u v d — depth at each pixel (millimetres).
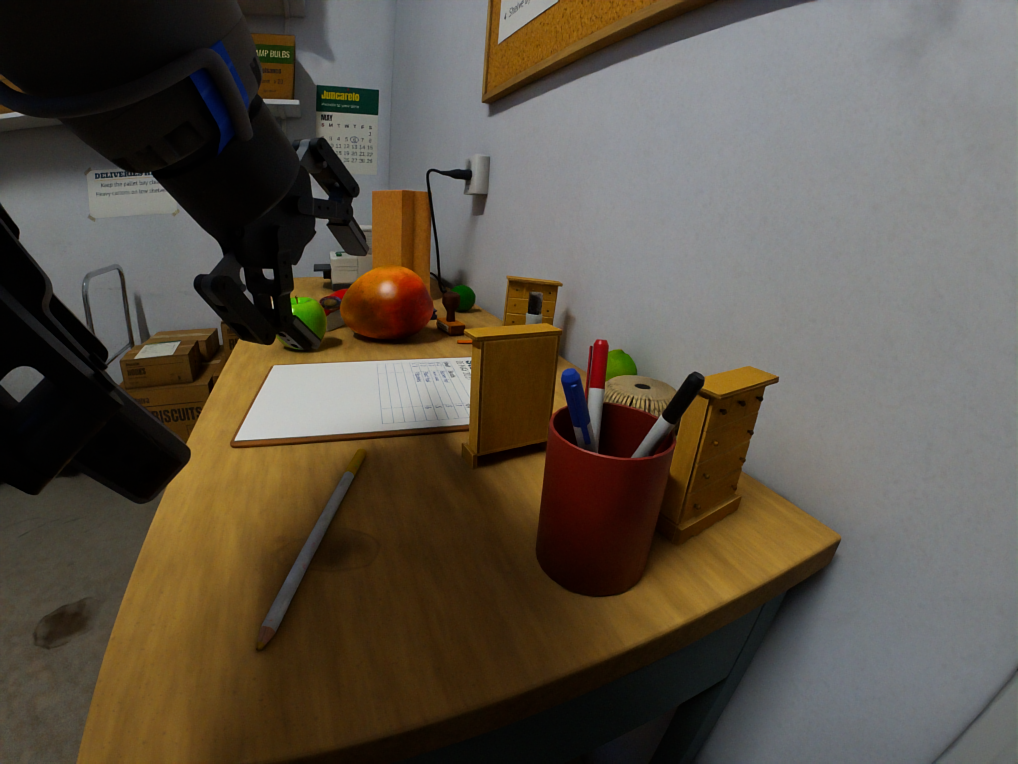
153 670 168
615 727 299
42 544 1152
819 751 323
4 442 56
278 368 547
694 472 281
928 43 213
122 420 88
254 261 253
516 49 727
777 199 350
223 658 184
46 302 74
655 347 517
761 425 391
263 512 293
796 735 348
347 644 205
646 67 469
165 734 142
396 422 433
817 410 338
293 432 396
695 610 240
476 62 950
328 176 308
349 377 536
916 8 211
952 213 227
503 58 779
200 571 233
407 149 1691
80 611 969
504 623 228
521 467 381
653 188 490
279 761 146
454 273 1219
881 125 258
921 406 261
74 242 1607
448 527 300
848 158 287
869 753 278
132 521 1361
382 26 1856
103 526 1305
